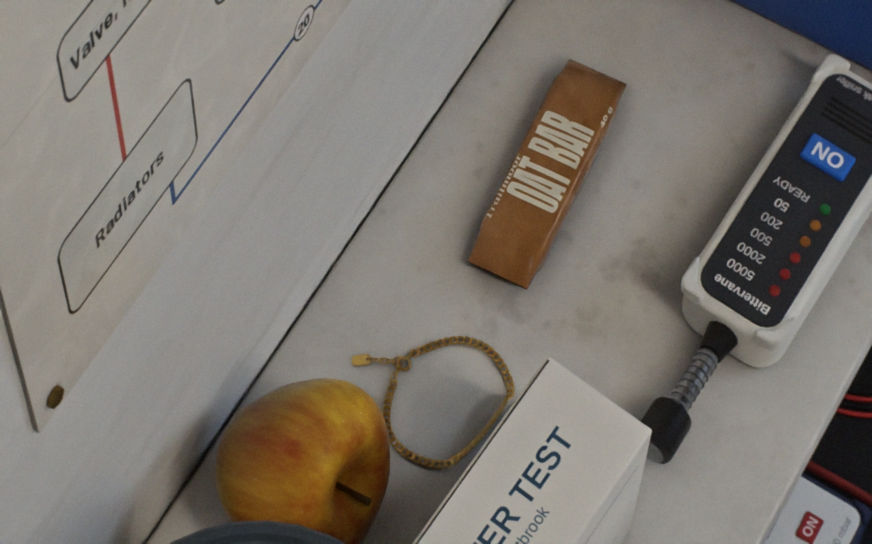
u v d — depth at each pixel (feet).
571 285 3.283
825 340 3.249
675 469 3.152
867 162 3.282
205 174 2.673
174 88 2.477
